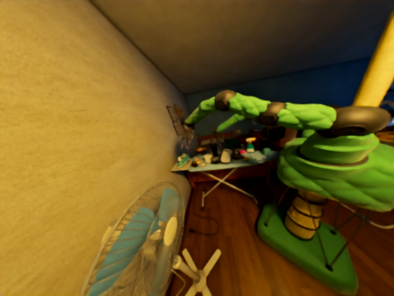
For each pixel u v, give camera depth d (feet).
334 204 3.368
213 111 1.418
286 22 3.032
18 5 1.034
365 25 3.735
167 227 0.939
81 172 1.220
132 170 1.935
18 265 0.761
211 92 8.647
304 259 2.014
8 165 0.807
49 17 1.249
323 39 4.170
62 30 1.348
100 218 1.300
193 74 5.377
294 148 1.401
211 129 10.314
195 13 2.363
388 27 0.791
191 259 2.538
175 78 5.500
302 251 2.109
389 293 1.746
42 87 1.069
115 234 0.916
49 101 1.095
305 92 8.313
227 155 2.751
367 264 2.079
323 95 8.357
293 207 2.117
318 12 2.869
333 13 2.985
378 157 0.943
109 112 1.740
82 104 1.383
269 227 2.635
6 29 0.935
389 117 0.685
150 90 3.288
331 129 0.830
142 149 2.326
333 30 3.723
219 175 4.756
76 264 1.029
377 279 1.894
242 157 3.132
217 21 2.647
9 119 0.853
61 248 0.963
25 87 0.966
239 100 1.100
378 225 2.599
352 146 0.837
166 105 4.347
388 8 3.130
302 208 1.951
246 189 4.668
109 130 1.670
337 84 7.942
